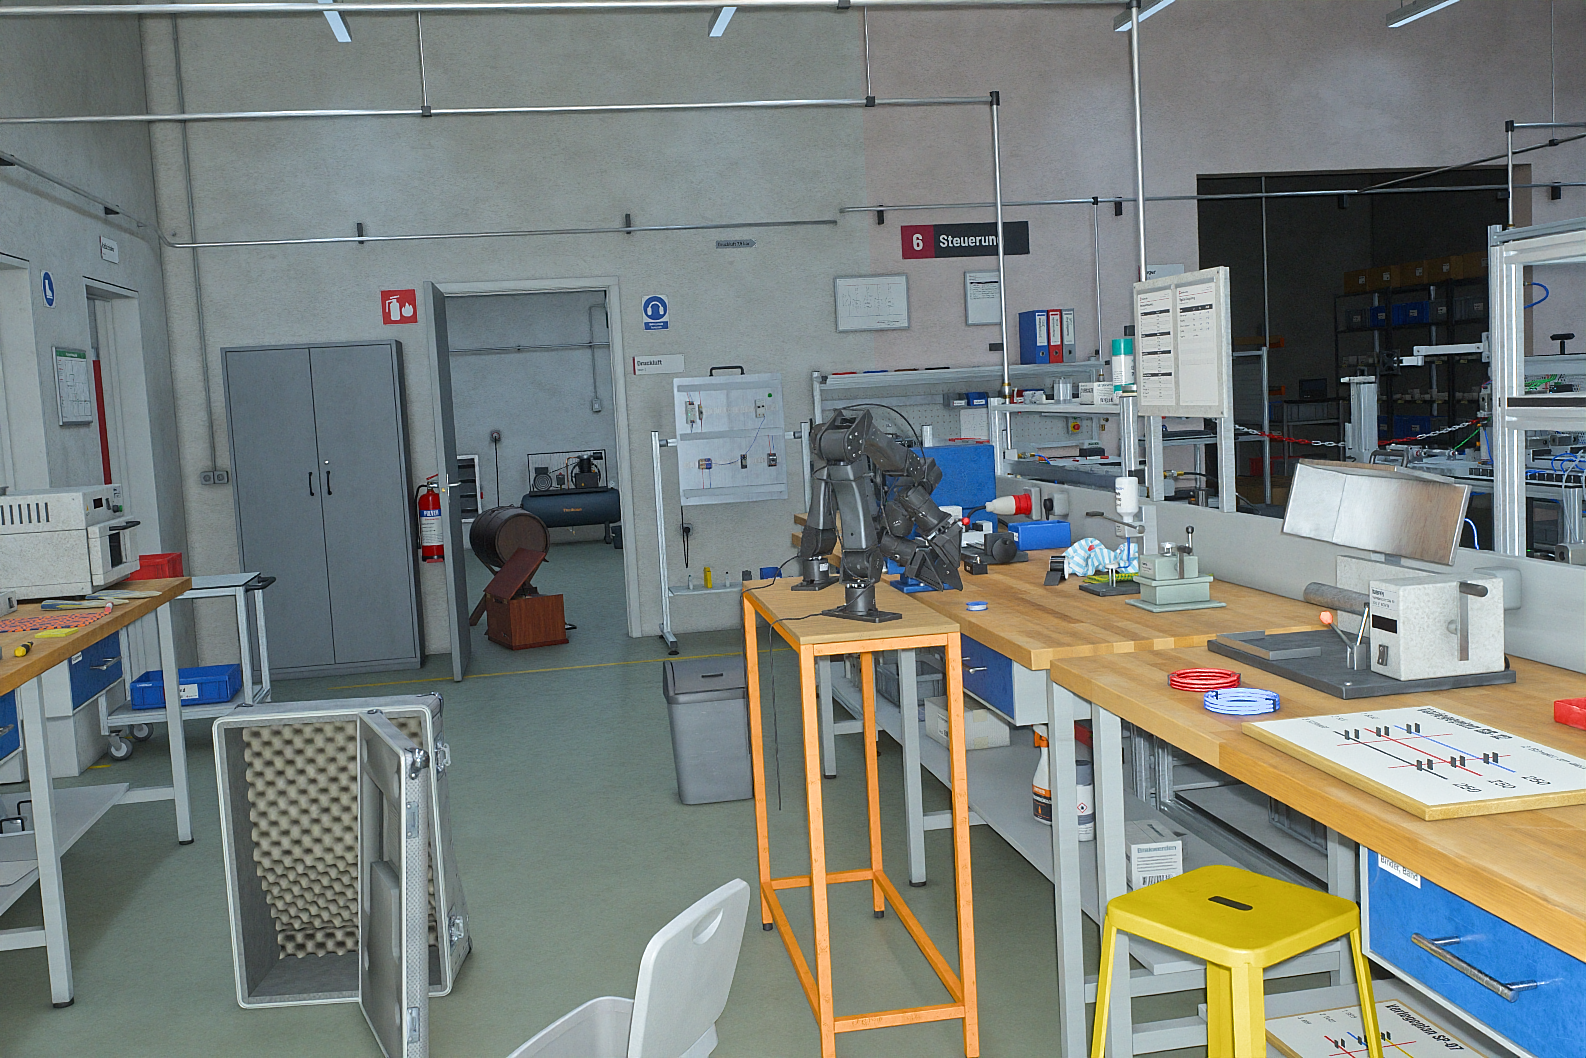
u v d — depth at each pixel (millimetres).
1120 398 4300
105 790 4934
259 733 3691
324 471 7993
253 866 3699
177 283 8210
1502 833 1635
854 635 2983
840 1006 3435
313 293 8341
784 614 3270
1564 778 1776
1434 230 15059
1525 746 1927
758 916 4049
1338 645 2642
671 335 8715
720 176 8693
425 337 8468
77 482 6375
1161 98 9134
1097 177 9101
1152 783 4482
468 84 8401
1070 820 2962
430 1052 3311
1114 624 3103
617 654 8264
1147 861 3447
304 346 7924
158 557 6646
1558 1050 1498
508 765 5882
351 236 8354
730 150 8692
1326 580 3155
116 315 7597
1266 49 9230
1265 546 3407
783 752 5846
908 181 8894
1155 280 3863
